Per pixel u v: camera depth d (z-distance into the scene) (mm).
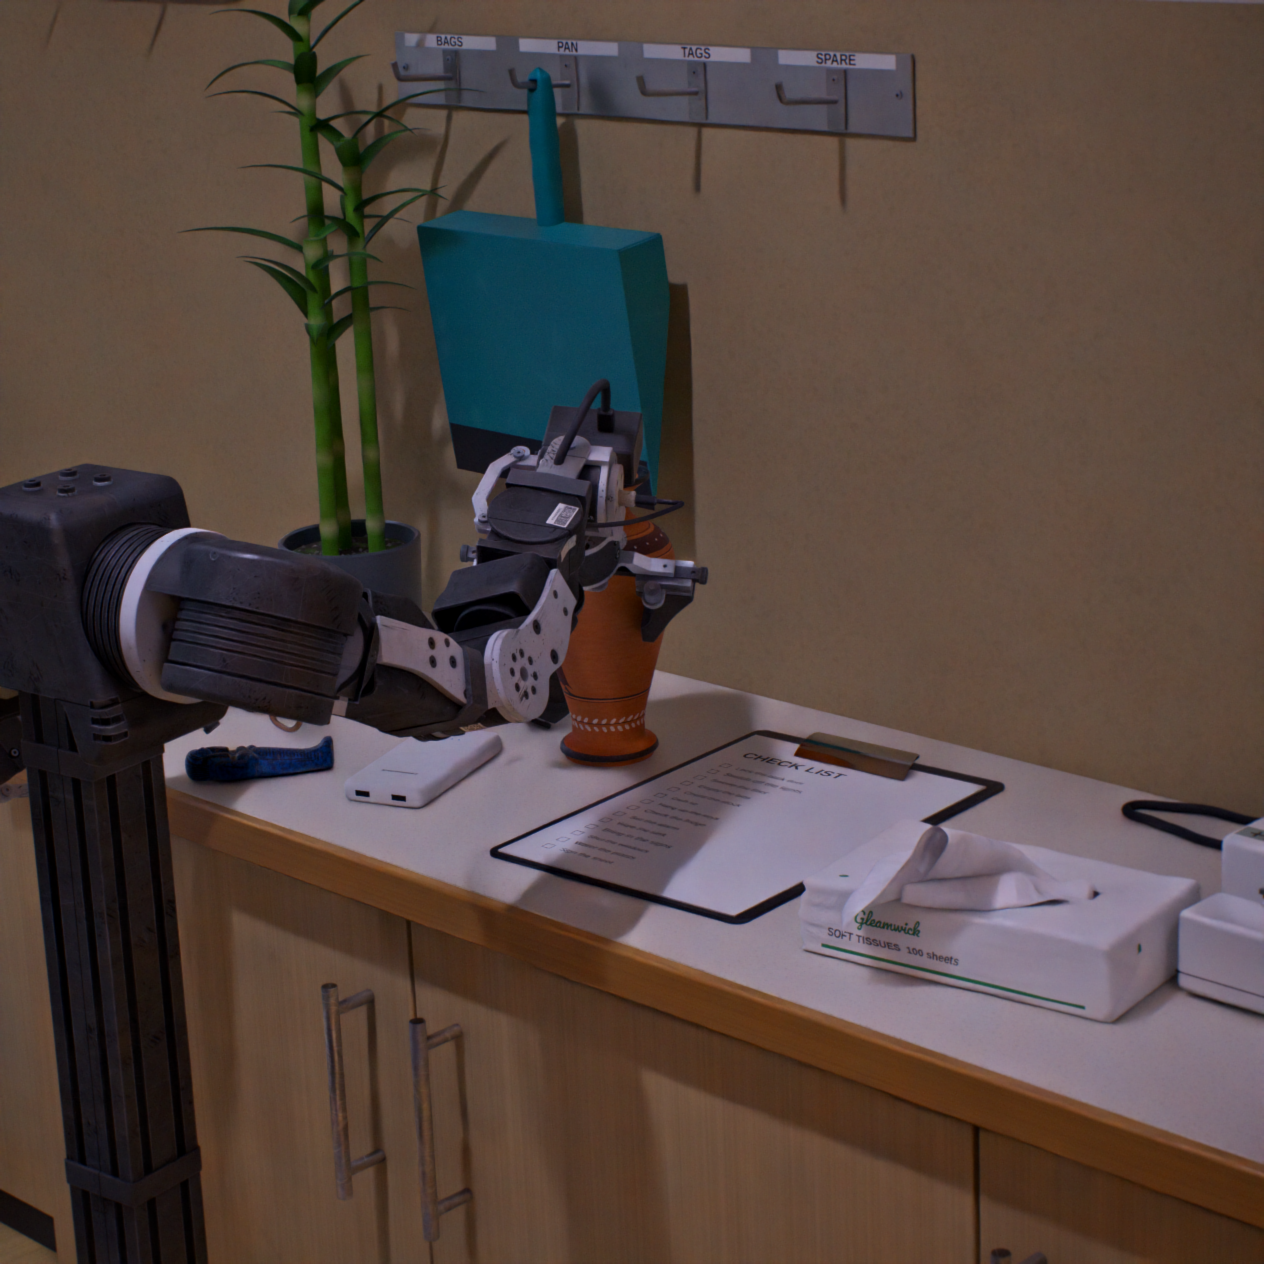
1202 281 2024
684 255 2373
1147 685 2136
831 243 2258
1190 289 2033
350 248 2495
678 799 2183
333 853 2137
